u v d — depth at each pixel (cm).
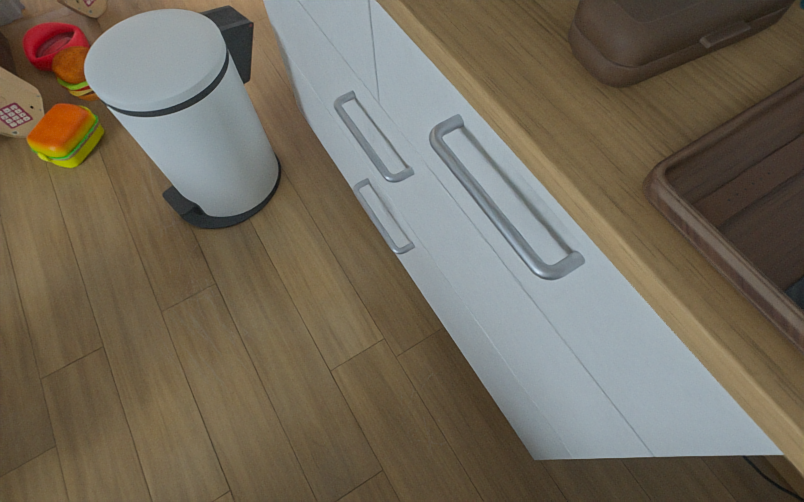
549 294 43.0
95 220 120.1
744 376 23.6
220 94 90.0
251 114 103.8
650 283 26.6
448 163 38.9
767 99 28.9
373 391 99.7
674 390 32.6
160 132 88.6
